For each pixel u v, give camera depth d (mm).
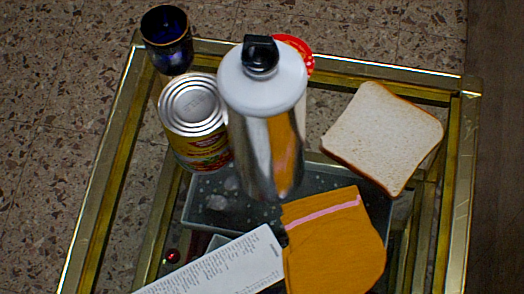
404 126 819
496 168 1127
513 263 911
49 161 1607
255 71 584
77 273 770
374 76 860
